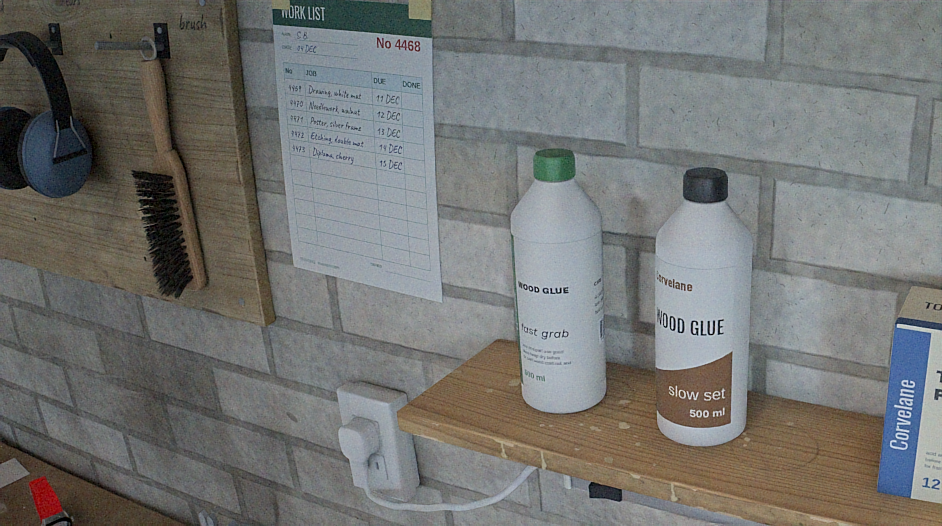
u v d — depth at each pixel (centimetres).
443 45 76.6
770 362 79.9
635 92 73.6
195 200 89.6
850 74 68.6
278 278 92.5
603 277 81.1
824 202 73.0
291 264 91.2
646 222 77.9
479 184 80.9
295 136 84.6
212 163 86.9
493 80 76.6
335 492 102.9
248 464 106.2
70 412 115.9
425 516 99.6
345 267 89.0
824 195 72.8
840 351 77.7
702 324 68.2
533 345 72.9
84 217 96.5
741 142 72.9
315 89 81.8
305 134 84.2
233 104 83.4
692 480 68.7
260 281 91.6
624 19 71.5
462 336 88.1
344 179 84.9
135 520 113.7
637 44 72.0
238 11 81.1
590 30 72.6
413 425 73.8
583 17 72.3
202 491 111.8
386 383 93.5
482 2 74.0
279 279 92.5
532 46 74.4
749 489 68.3
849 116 69.8
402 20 76.5
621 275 80.5
